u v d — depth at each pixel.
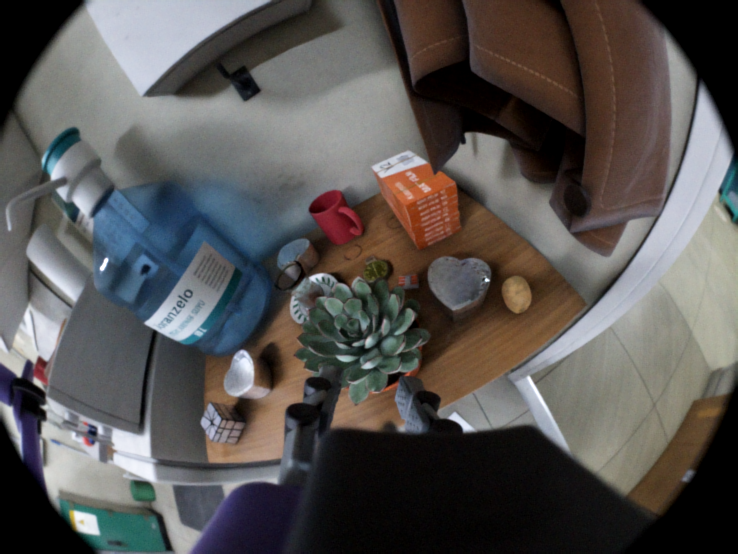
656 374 0.299
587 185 0.062
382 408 0.258
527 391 0.666
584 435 0.416
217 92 0.276
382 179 0.380
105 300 0.309
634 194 0.052
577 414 0.491
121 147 0.235
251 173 0.427
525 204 0.298
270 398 0.324
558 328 0.217
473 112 0.172
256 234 0.539
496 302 0.280
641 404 0.293
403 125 0.454
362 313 0.211
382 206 0.512
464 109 0.170
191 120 0.290
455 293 0.266
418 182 0.333
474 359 0.250
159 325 0.269
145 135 0.255
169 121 0.267
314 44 0.271
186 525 0.512
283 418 0.293
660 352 0.329
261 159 0.413
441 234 0.373
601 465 0.271
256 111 0.337
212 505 0.675
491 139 0.286
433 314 0.311
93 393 0.173
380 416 0.252
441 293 0.274
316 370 0.186
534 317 0.242
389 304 0.209
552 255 0.286
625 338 0.513
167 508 0.611
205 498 0.713
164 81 0.161
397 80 0.369
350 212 0.406
